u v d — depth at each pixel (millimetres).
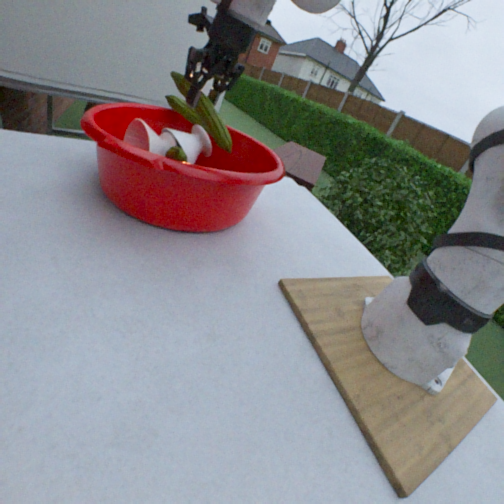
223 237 477
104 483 157
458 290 275
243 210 472
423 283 311
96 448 172
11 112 1516
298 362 314
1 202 331
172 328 290
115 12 952
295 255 518
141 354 251
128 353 246
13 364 191
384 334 348
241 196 426
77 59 1010
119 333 259
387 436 253
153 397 222
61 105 2823
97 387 209
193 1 1037
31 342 212
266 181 405
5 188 358
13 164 415
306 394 281
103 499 150
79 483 152
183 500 166
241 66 454
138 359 246
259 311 362
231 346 300
